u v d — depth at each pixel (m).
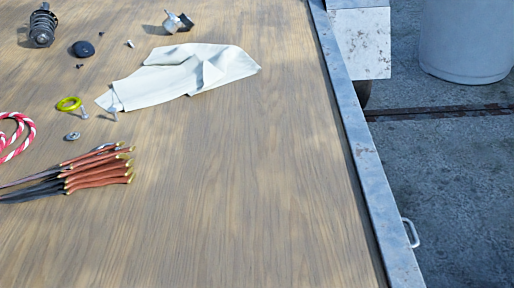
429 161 1.555
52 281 0.636
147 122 0.954
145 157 0.856
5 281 0.641
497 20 1.709
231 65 1.141
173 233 0.696
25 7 1.607
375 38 1.386
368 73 1.404
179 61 1.141
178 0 1.573
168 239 0.687
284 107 0.971
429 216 1.350
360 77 1.406
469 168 1.514
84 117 0.973
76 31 1.394
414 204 1.394
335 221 0.697
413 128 1.716
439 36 1.882
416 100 1.874
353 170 0.791
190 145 0.879
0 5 1.641
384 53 1.393
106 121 0.966
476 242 1.262
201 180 0.793
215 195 0.760
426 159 1.564
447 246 1.256
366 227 0.683
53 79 1.140
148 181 0.799
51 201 0.771
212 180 0.791
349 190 0.751
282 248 0.660
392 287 0.584
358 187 0.755
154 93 1.025
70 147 0.896
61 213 0.746
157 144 0.888
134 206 0.749
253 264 0.640
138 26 1.398
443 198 1.407
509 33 1.753
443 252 1.241
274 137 0.884
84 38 1.345
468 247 1.249
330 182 0.769
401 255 0.624
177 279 0.626
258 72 1.107
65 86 1.106
